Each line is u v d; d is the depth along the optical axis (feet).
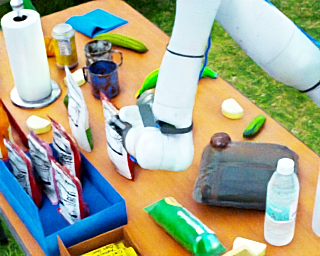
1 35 7.250
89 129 5.646
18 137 5.934
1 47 7.071
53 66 6.729
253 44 3.843
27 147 5.808
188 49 3.694
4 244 8.510
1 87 6.536
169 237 4.983
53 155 5.573
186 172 5.469
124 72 6.556
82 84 6.464
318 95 4.242
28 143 5.720
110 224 5.017
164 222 4.883
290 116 9.937
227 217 5.083
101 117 6.071
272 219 4.681
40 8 12.757
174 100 3.849
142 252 4.900
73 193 4.813
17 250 8.447
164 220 4.878
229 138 5.316
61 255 4.784
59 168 4.843
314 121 9.817
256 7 3.798
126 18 7.301
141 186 5.392
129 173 5.401
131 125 4.669
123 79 6.472
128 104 6.180
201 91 6.241
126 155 5.268
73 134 5.877
